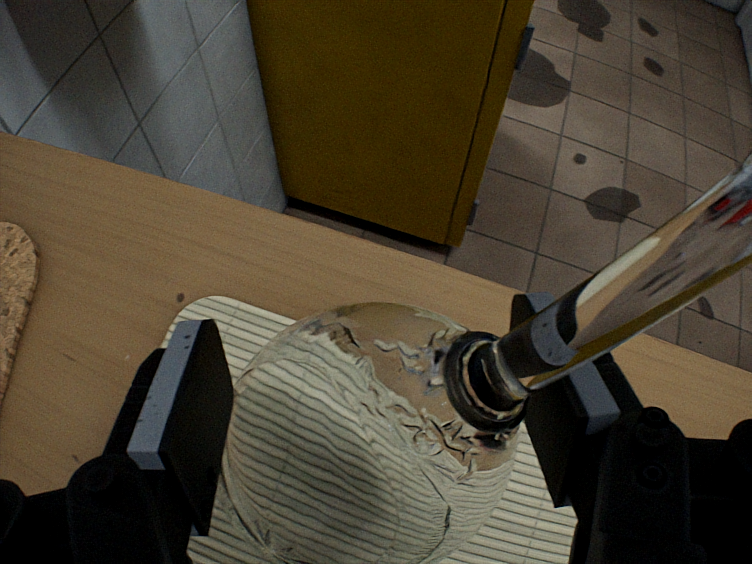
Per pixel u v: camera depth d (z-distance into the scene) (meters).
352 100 0.873
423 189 1.028
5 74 0.377
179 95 0.677
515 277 1.210
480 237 1.252
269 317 0.190
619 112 1.451
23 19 0.371
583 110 1.445
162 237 0.207
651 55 1.588
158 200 0.215
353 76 0.821
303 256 0.204
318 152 1.038
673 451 0.062
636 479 0.059
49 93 0.443
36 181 0.219
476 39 0.675
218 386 0.101
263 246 0.206
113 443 0.077
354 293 0.198
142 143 0.636
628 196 1.319
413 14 0.673
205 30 0.671
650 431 0.064
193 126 0.744
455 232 1.124
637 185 1.337
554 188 1.320
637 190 1.329
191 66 0.676
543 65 1.520
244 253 0.205
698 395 0.183
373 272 0.202
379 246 0.207
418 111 0.844
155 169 0.688
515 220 1.275
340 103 0.889
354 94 0.858
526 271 1.217
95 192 0.216
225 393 0.105
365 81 0.823
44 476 0.165
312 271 0.202
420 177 0.998
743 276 1.229
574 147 1.381
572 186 1.325
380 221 1.187
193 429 0.083
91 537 0.056
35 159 0.225
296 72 0.853
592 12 1.671
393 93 0.826
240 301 0.196
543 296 0.099
